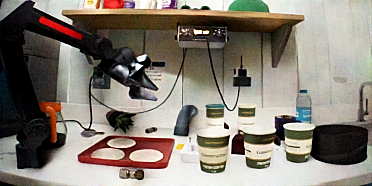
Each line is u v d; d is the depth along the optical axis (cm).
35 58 70.2
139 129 87.8
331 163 47.0
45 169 38.1
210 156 45.3
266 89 102.7
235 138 61.8
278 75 104.3
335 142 47.8
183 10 78.7
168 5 93.9
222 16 80.5
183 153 52.3
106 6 84.7
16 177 32.4
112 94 96.2
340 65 108.0
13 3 98.5
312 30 109.8
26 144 36.4
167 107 97.4
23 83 39.0
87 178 37.8
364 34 112.8
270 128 53.5
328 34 110.3
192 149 53.0
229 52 104.1
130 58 66.0
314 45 108.5
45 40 76.2
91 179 37.6
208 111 75.4
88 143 61.8
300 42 108.1
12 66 37.3
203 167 46.0
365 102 103.9
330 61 107.8
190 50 102.6
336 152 47.1
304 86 104.5
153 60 100.4
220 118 74.6
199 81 100.6
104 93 96.0
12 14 36.5
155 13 77.6
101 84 92.4
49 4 100.3
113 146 59.2
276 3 110.6
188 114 81.8
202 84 100.5
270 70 104.4
